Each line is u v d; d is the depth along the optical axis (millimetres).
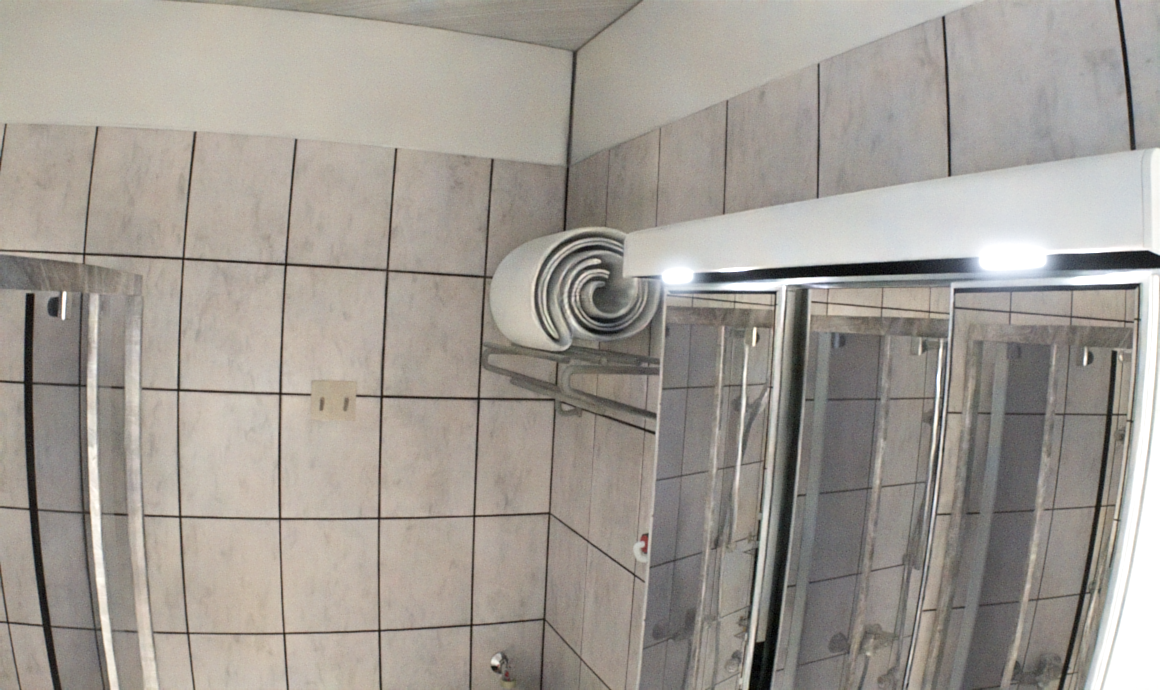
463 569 1557
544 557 1626
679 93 1181
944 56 666
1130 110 477
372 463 1478
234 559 1373
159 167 1295
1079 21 512
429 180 1502
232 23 1337
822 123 843
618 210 1365
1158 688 337
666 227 765
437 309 1519
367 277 1462
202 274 1338
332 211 1430
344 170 1435
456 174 1522
